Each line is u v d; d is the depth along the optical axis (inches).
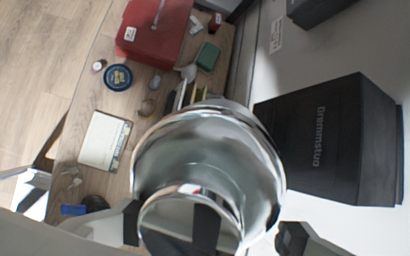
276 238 3.44
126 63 21.59
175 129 3.37
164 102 22.70
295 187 6.73
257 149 3.14
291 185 6.94
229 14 26.28
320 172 5.87
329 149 5.77
